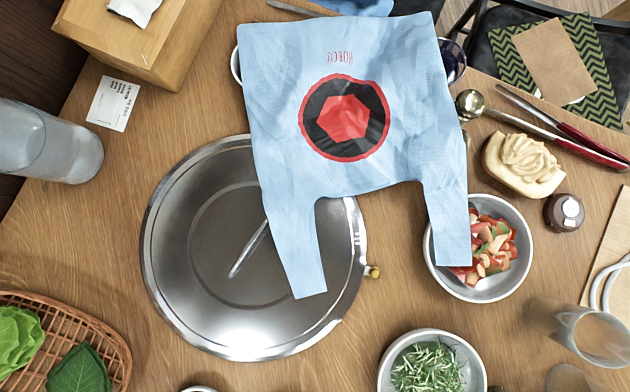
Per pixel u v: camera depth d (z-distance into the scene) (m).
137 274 0.518
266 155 0.505
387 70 0.483
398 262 0.523
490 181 0.535
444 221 0.484
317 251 0.509
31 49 0.484
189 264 0.507
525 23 0.843
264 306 0.503
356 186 0.506
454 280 0.514
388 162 0.497
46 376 0.500
